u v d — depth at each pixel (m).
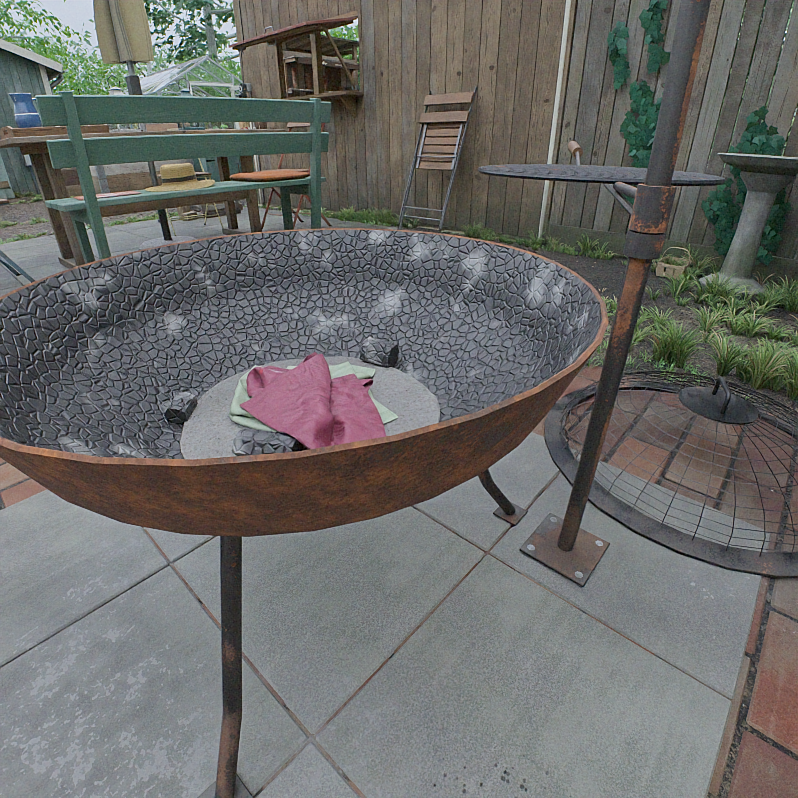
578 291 0.522
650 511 0.871
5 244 3.544
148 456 0.516
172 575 0.749
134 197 2.053
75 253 2.475
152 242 2.960
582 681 0.592
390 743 0.532
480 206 3.290
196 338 0.728
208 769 0.505
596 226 2.792
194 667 0.613
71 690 0.578
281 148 2.471
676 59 0.426
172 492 0.256
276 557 0.786
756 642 0.634
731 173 2.190
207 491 0.253
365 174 3.918
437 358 0.716
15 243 3.562
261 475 0.245
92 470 0.240
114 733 0.535
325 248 0.834
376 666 0.619
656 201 0.485
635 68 2.321
